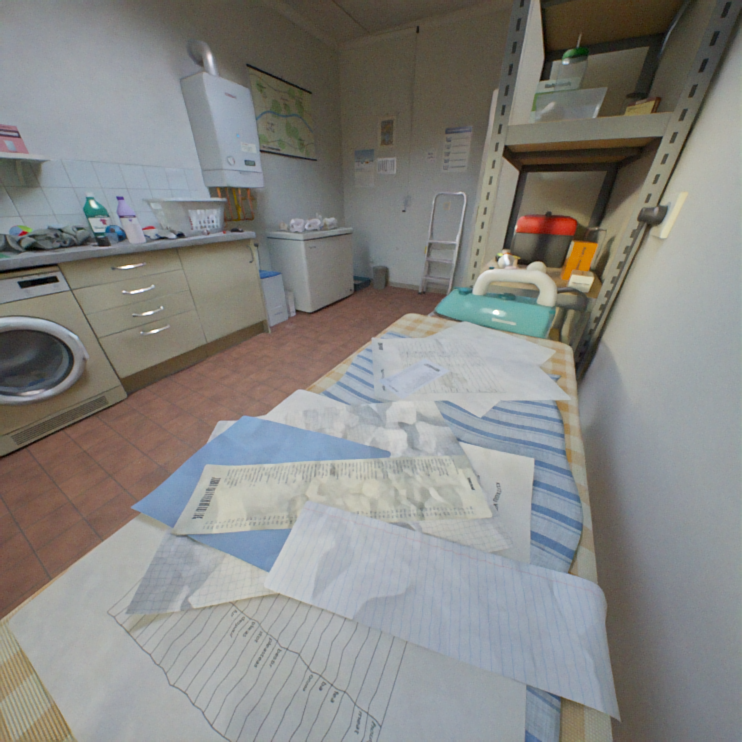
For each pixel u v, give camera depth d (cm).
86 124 170.6
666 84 85.8
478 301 67.6
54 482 126.6
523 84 125.7
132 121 188.5
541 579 21.3
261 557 22.2
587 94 117.4
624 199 99.5
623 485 45.5
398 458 31.1
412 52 290.6
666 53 95.9
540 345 57.2
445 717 15.5
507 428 36.0
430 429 35.5
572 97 90.5
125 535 23.9
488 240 160.8
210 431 156.0
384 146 343.8
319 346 247.6
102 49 167.6
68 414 155.7
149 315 178.8
